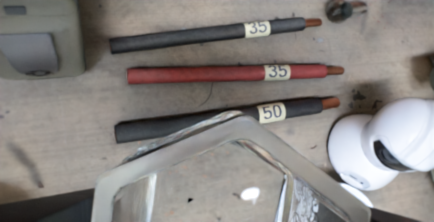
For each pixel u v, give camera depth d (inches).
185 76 12.98
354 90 15.27
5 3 7.78
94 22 13.10
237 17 14.67
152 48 13.13
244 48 14.41
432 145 10.98
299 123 14.24
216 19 14.40
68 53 10.07
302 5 15.63
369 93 15.42
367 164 13.02
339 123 14.19
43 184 11.42
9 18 8.12
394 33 16.57
